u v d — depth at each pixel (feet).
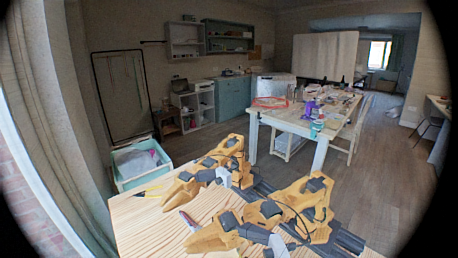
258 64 14.004
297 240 1.412
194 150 7.504
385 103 12.816
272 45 14.718
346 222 3.528
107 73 6.996
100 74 6.807
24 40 1.162
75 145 1.699
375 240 2.886
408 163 5.146
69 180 1.609
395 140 6.894
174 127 8.851
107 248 1.980
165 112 8.052
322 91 7.474
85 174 1.825
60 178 1.484
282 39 14.209
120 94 7.594
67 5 4.203
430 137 6.365
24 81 1.139
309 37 9.821
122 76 7.470
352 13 9.334
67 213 1.390
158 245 1.426
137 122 8.462
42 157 1.278
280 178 5.471
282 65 14.887
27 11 1.126
